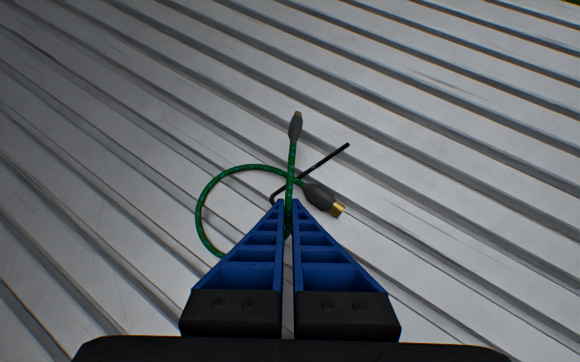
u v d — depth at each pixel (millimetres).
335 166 195
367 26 244
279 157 202
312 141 214
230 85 232
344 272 100
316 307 82
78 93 243
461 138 201
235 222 186
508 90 213
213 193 196
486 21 236
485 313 154
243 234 184
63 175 212
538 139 199
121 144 219
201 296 87
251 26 256
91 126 243
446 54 224
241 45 248
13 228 208
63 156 233
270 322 78
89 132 241
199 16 273
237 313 81
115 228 192
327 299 84
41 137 243
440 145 194
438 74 218
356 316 79
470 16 240
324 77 236
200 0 277
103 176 209
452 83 213
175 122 222
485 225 171
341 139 203
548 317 151
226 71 238
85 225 208
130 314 170
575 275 157
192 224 188
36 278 184
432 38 232
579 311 150
